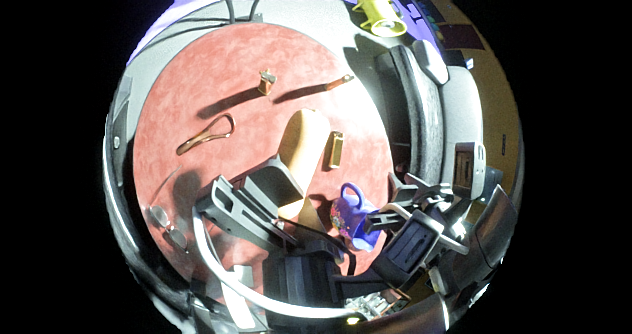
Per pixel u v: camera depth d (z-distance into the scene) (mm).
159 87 126
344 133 335
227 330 290
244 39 193
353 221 261
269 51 225
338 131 328
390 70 875
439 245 76
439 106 807
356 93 329
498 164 1169
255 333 1032
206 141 216
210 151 223
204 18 330
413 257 51
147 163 145
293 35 233
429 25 943
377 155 398
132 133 285
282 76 251
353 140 350
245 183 62
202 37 142
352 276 64
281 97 261
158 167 165
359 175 381
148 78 263
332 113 313
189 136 197
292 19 625
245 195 64
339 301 56
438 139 847
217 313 365
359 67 916
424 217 62
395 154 1197
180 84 158
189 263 214
